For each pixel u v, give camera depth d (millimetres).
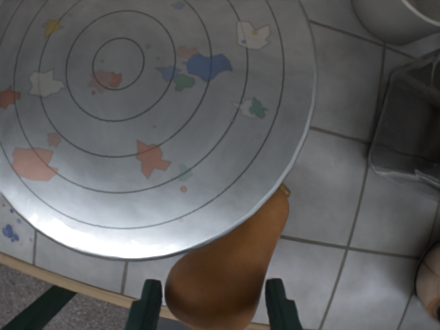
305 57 161
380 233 289
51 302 392
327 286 292
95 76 163
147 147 165
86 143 165
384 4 220
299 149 165
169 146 165
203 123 164
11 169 166
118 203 166
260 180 165
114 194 166
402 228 289
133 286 295
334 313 294
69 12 161
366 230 289
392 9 215
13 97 164
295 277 292
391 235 289
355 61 281
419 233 289
